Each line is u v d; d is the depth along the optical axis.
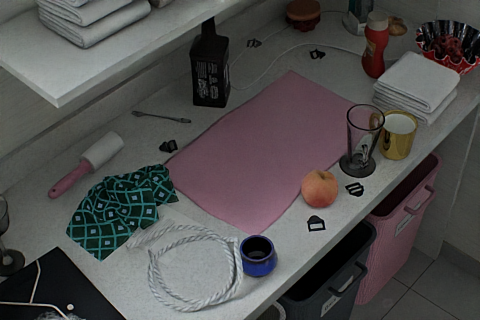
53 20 1.264
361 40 1.926
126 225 1.450
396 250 2.271
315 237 1.420
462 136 2.073
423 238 2.467
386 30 1.698
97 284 1.346
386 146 1.546
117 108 1.695
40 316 1.248
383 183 1.524
